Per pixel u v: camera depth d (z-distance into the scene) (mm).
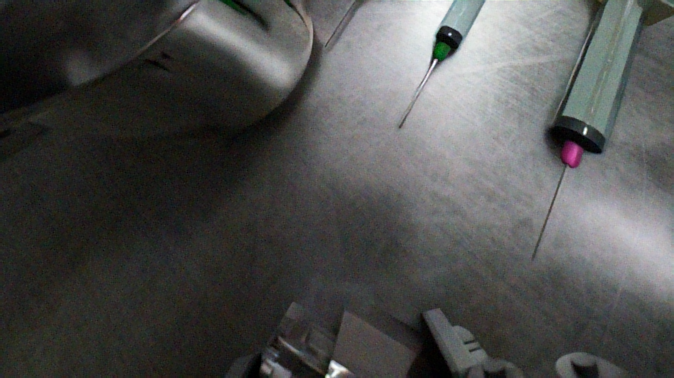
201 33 64
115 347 89
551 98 132
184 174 114
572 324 93
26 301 94
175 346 89
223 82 78
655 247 104
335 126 124
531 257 102
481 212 109
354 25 151
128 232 104
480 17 154
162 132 79
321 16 154
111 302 94
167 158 117
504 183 114
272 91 101
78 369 87
